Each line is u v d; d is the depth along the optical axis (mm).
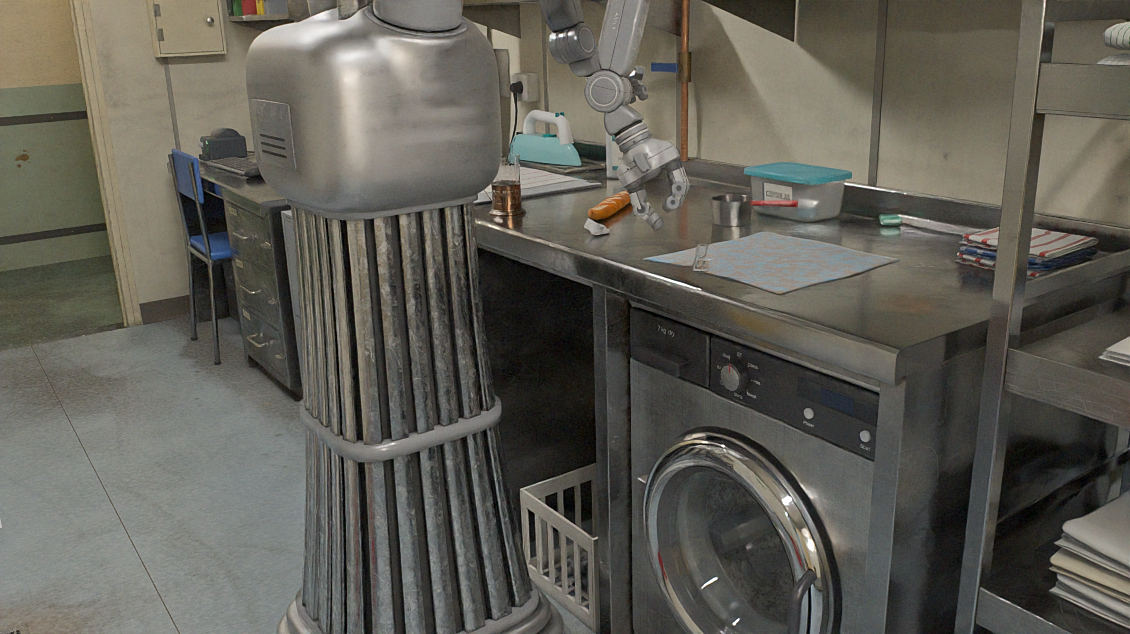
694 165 2368
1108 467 1565
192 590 2360
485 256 2251
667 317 1683
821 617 1465
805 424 1454
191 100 4365
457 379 1684
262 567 2454
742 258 1656
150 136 4299
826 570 1458
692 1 2294
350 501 1647
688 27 2282
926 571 1372
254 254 3497
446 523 1735
